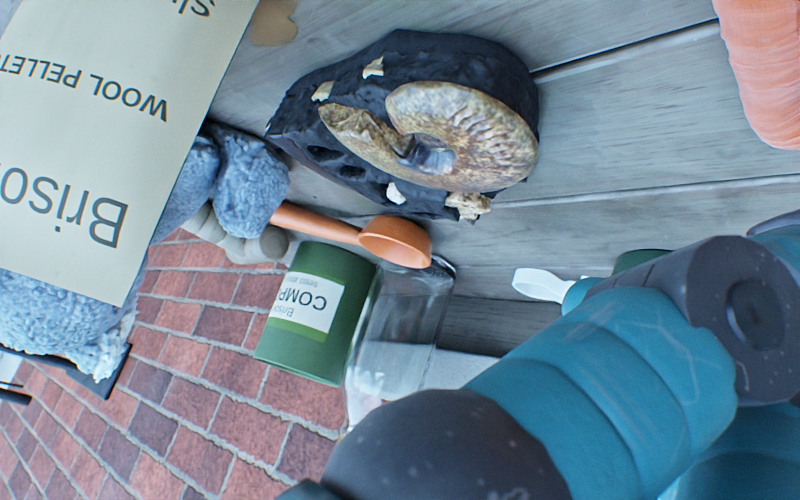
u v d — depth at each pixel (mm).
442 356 579
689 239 337
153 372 1204
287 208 501
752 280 55
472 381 51
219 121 394
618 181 303
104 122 207
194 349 1110
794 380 53
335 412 736
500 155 231
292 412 801
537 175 324
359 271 600
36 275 205
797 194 264
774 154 243
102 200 205
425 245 441
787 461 60
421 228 444
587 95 246
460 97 213
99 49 211
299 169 430
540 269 466
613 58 221
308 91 285
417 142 255
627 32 206
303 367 560
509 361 51
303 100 284
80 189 205
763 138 205
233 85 339
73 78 209
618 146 273
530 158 236
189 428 991
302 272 592
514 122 218
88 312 335
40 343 336
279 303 592
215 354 1039
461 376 550
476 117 216
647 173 287
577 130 272
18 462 1604
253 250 587
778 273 57
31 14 220
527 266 474
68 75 209
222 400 952
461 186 266
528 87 240
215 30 223
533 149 232
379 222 439
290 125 279
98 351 372
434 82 215
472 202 301
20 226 209
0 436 1862
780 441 61
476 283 561
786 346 54
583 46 220
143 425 1128
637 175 291
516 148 227
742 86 173
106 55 210
